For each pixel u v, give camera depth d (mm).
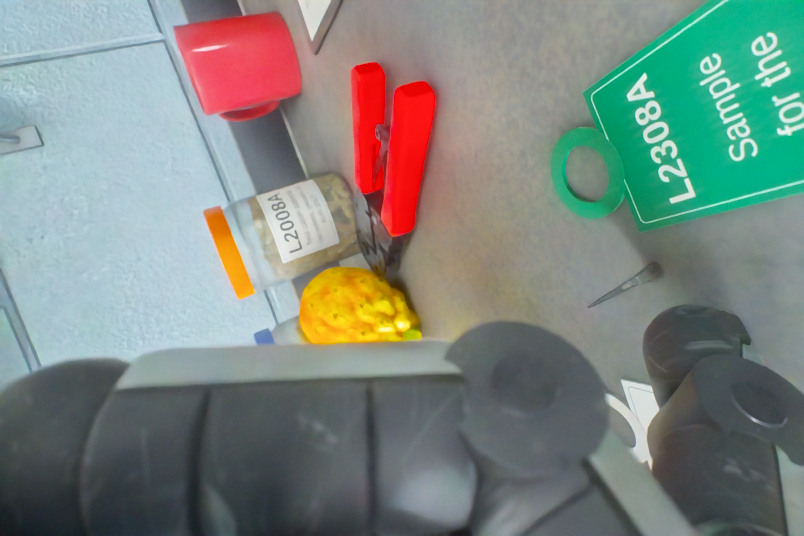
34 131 471
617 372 175
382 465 51
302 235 386
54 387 54
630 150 132
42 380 54
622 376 173
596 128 142
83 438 50
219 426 50
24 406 52
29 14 484
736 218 113
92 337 482
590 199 155
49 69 486
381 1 236
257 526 50
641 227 138
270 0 427
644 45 118
